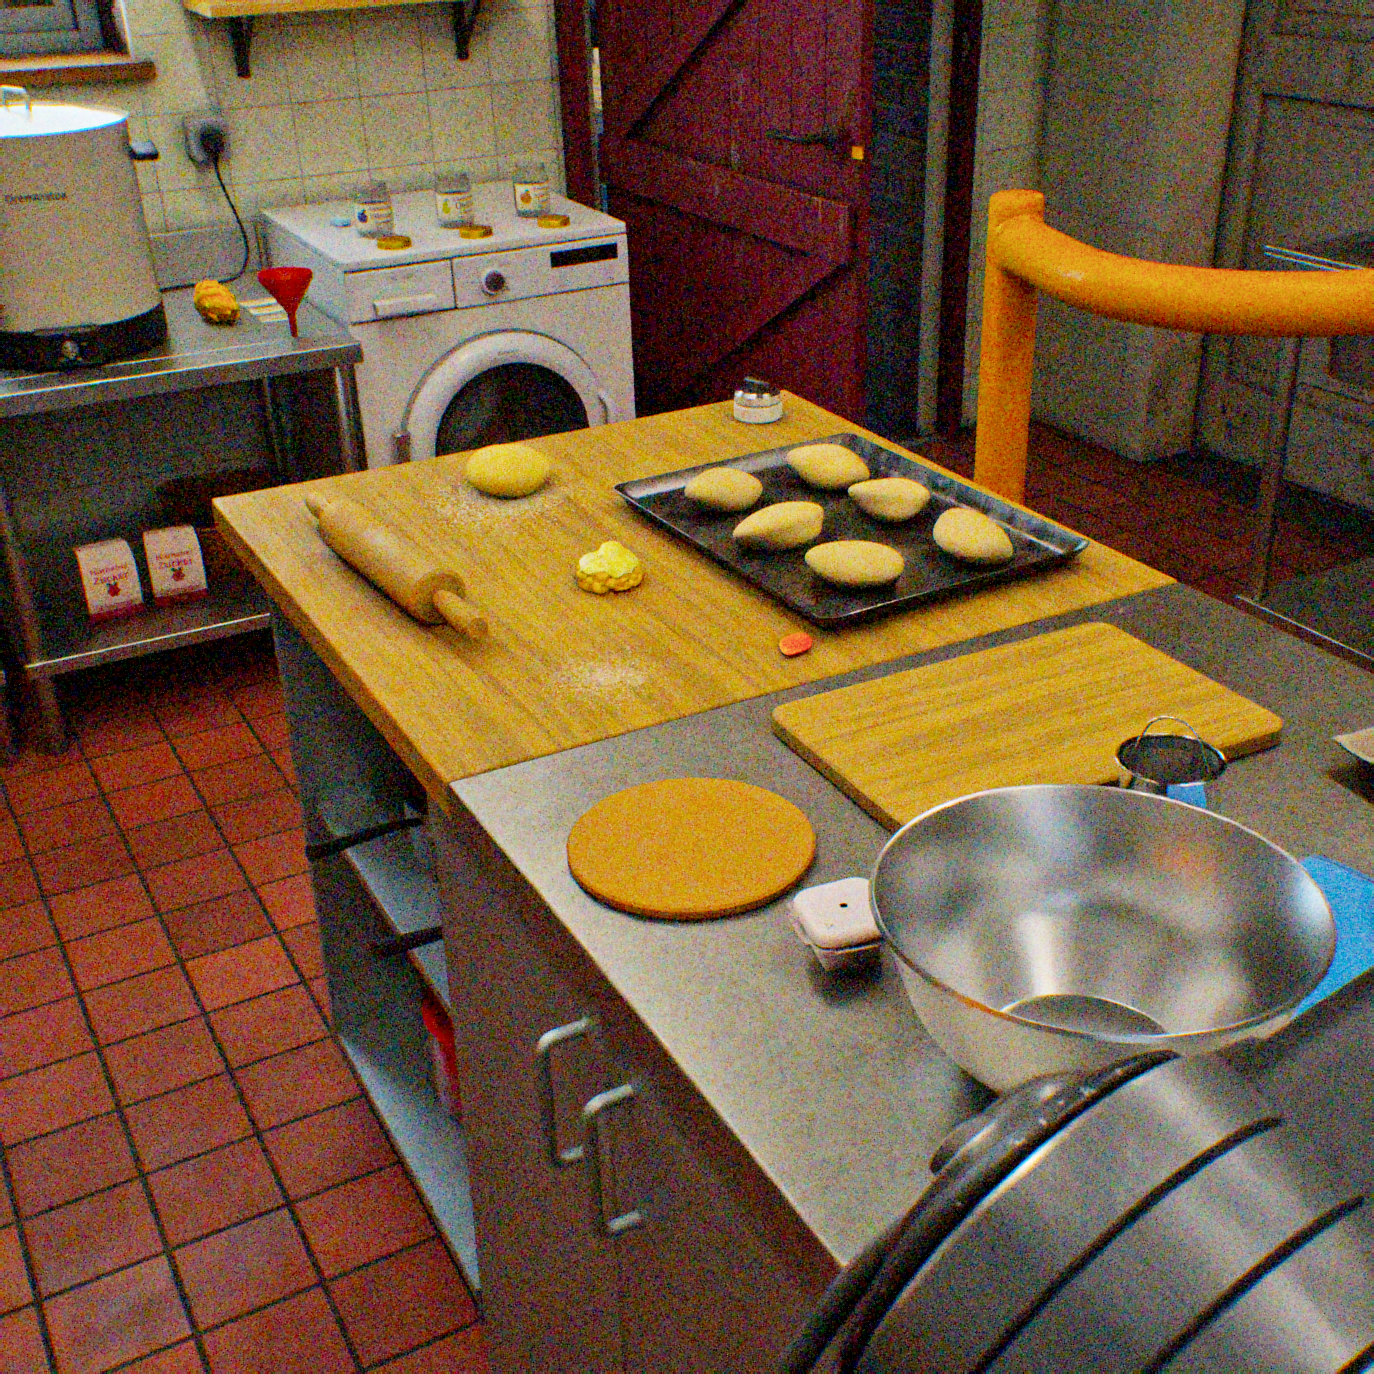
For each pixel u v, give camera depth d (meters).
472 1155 1.747
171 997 2.665
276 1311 2.111
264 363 3.219
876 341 4.968
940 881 1.134
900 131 4.640
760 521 1.816
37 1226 2.256
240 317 3.465
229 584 3.579
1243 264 4.399
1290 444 4.378
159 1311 2.121
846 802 1.383
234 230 3.757
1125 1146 0.292
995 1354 0.287
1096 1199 0.287
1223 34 4.185
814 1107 1.064
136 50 3.559
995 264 2.604
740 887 1.262
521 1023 1.477
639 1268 1.341
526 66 3.936
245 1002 2.646
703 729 1.500
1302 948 1.037
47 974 2.733
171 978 2.708
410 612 1.699
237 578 3.606
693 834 1.329
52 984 2.709
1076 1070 0.363
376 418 3.467
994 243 2.591
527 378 3.602
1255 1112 0.309
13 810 3.184
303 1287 2.142
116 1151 2.370
